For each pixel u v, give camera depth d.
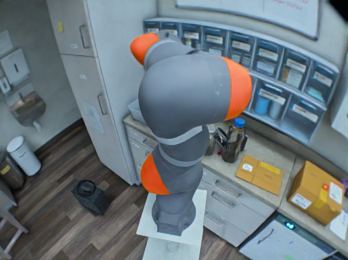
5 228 1.758
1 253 1.375
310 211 0.753
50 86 2.164
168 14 1.020
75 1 0.687
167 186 0.621
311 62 0.557
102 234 1.735
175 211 0.812
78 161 2.381
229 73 0.270
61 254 1.596
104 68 1.027
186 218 0.891
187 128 0.338
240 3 0.683
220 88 0.271
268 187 0.910
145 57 0.452
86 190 1.689
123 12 0.874
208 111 0.292
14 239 1.542
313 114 0.688
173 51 0.383
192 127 0.338
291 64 0.642
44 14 1.478
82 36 0.829
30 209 1.935
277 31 0.676
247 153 1.082
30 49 1.644
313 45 0.577
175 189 0.655
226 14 0.795
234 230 1.318
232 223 1.276
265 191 0.904
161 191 0.656
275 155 1.057
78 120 2.840
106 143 1.681
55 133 2.611
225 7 0.757
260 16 0.671
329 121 0.760
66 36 0.970
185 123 0.317
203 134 0.439
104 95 1.151
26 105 1.933
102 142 1.740
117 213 1.877
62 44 1.068
